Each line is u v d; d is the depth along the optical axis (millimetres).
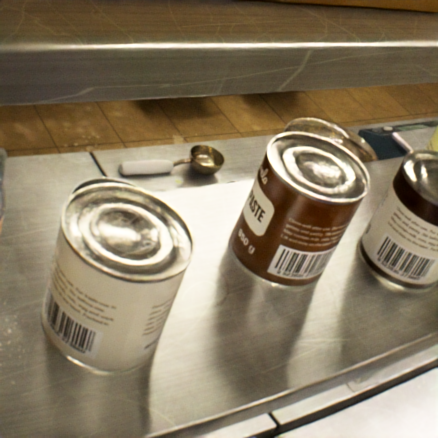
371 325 705
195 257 707
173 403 542
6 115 2912
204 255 714
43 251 635
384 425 1111
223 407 556
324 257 709
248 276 710
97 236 522
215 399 561
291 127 1701
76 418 493
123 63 295
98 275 494
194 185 1515
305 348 649
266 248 695
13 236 635
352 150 1747
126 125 3182
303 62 358
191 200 782
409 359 1273
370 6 417
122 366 546
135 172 1461
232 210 792
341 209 675
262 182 693
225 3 357
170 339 603
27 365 518
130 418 513
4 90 267
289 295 706
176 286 531
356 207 693
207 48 318
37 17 282
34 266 614
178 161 1523
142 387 545
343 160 735
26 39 266
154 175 1495
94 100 299
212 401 558
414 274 760
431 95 4574
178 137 3251
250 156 1680
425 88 4632
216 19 339
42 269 615
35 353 532
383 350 678
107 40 288
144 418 518
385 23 410
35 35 270
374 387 1189
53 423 480
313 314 693
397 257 757
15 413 473
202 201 787
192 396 555
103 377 539
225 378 585
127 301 505
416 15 441
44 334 553
